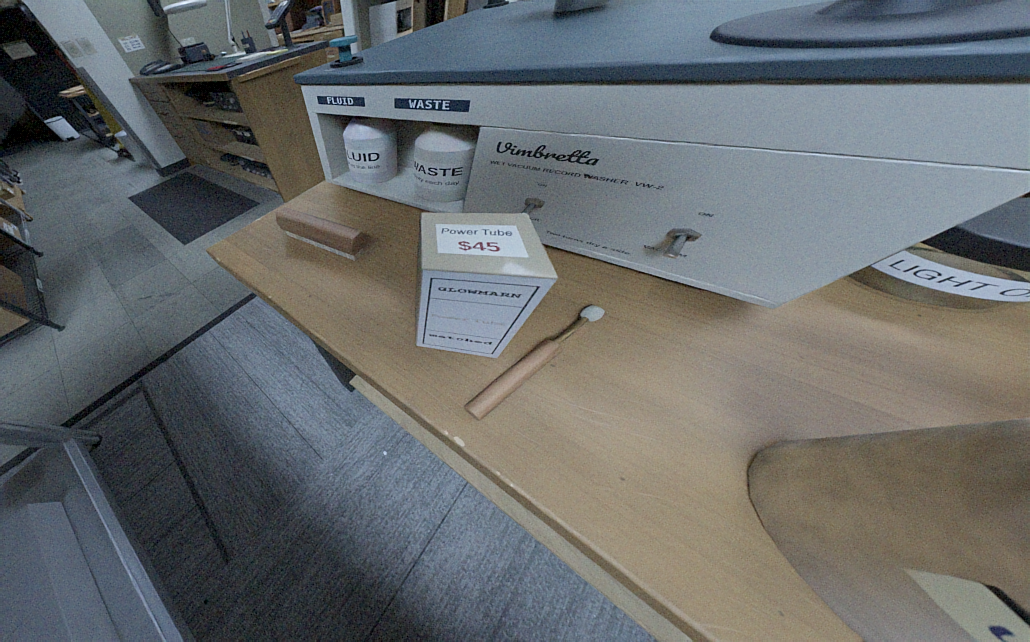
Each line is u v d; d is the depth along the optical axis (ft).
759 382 0.534
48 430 2.575
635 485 0.464
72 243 6.517
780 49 0.397
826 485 0.360
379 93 0.837
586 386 0.580
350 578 1.980
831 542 0.343
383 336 0.748
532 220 0.797
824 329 0.578
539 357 0.613
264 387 3.123
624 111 0.524
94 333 4.227
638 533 0.427
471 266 0.434
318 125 1.117
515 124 0.658
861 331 0.564
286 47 4.944
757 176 0.474
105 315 4.479
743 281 0.582
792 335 0.580
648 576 0.397
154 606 1.796
